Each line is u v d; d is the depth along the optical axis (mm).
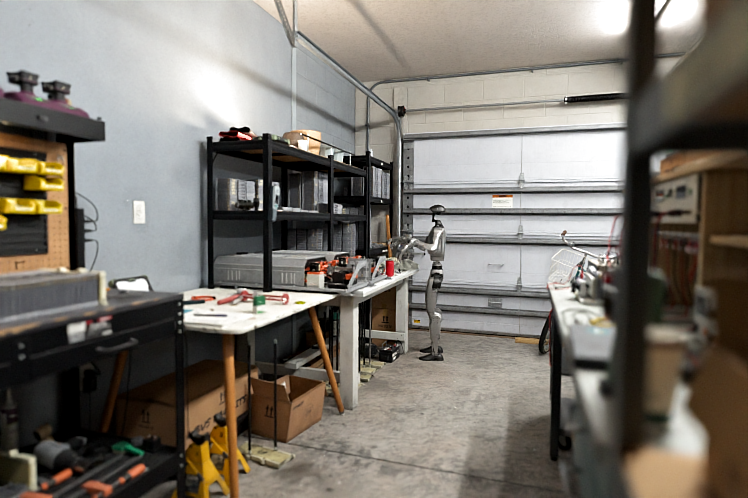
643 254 526
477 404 3001
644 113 438
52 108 1702
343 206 5017
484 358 4014
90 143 2113
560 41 4014
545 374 3605
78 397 2008
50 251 1894
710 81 277
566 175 4552
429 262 5031
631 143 492
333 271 2834
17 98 1608
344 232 4088
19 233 1767
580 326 1216
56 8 1948
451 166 4902
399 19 3603
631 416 537
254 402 2557
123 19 2268
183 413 1824
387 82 5118
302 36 2866
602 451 627
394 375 3552
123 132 2283
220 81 2986
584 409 764
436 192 4911
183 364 1818
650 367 660
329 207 3527
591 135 4476
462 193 4870
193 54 2742
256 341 3454
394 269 3745
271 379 3237
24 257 1797
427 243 4175
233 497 1828
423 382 3403
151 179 2459
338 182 4871
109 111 2205
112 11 2208
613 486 527
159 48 2491
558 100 4510
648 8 514
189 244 2746
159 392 2175
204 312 2032
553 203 4610
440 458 2313
